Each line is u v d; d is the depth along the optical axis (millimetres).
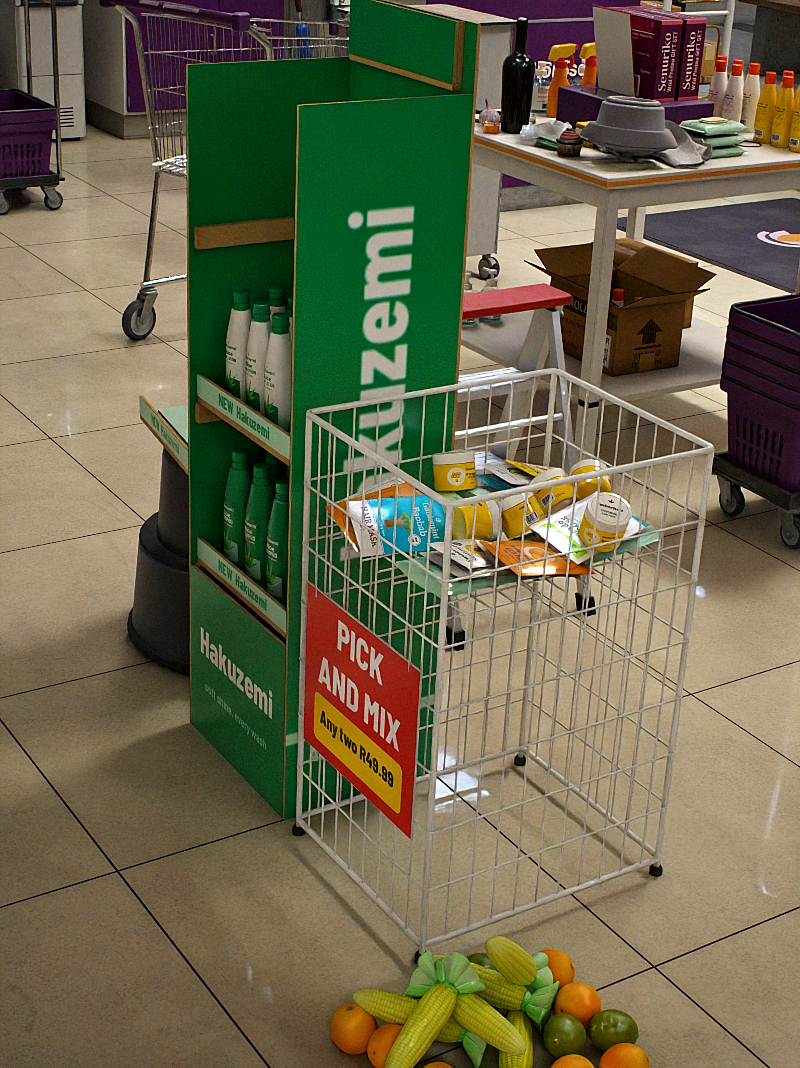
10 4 7354
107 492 4032
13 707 3105
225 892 2626
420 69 2548
